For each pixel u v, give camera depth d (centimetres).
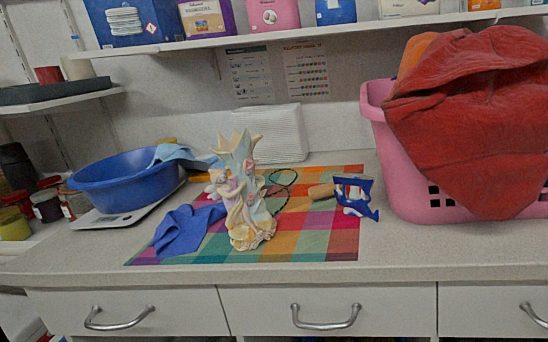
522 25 83.3
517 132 38.7
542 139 39.4
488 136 39.4
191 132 101.7
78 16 91.3
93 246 59.5
